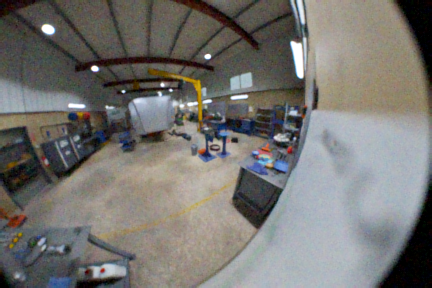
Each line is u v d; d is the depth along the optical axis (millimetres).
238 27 2151
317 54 191
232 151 3080
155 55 4039
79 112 2605
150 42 2895
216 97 7062
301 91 2108
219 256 505
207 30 2538
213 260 470
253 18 1584
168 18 1795
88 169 1967
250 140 3857
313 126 255
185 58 4905
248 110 4774
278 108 2899
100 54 2360
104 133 4747
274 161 999
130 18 1380
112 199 1202
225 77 5675
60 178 1149
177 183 1840
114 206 1068
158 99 3504
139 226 845
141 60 3920
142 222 918
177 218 1053
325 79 160
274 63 2708
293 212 127
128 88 8795
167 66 5753
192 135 5427
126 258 338
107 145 4429
